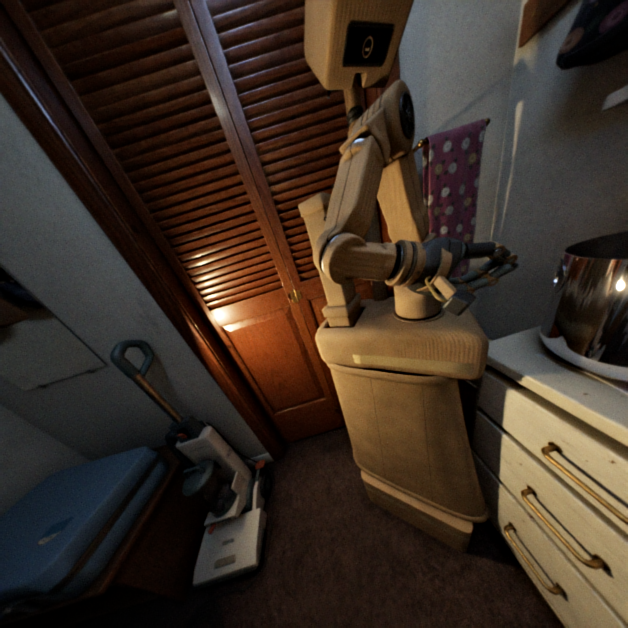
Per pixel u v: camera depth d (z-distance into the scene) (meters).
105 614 0.674
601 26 0.322
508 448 0.420
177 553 0.722
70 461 0.864
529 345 0.385
